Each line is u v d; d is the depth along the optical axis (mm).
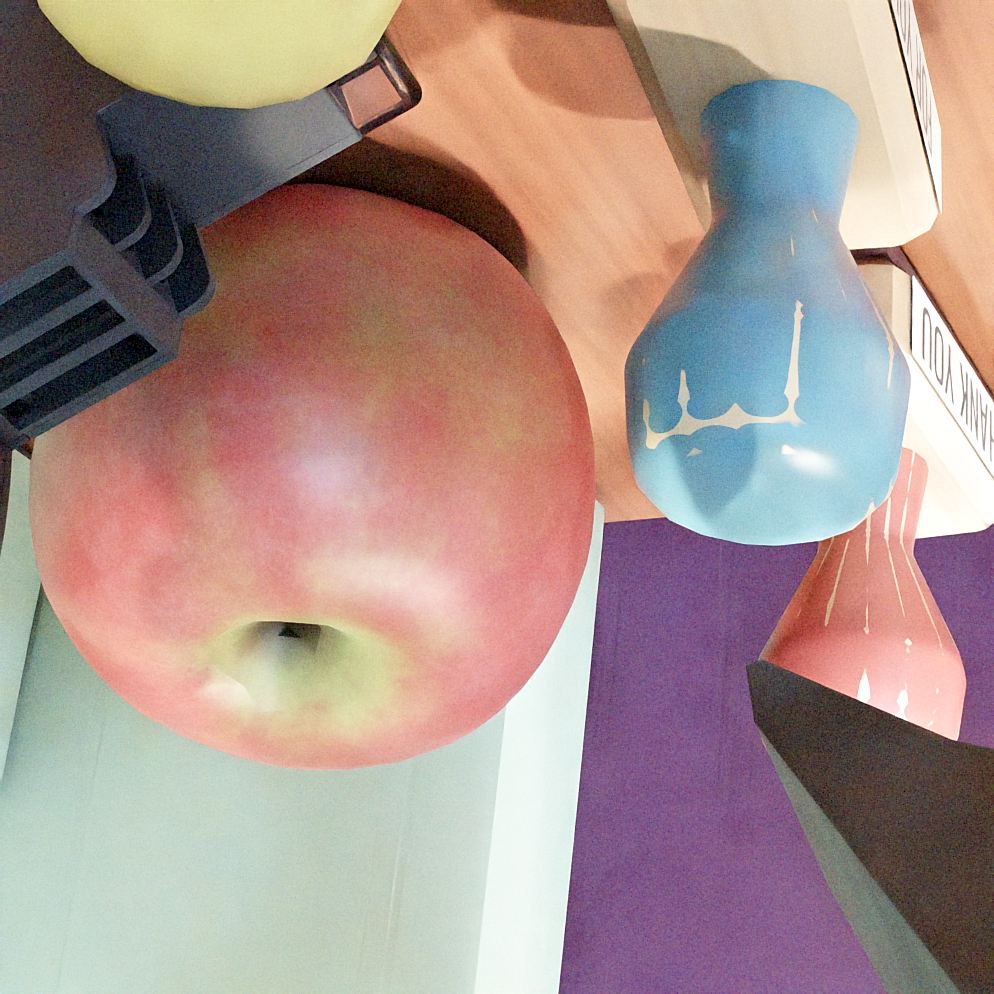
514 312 233
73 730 318
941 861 110
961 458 259
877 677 236
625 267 261
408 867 281
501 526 222
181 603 220
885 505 251
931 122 206
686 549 402
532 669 241
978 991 93
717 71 188
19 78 159
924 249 248
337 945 280
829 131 188
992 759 121
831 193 187
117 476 219
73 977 298
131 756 310
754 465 171
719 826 373
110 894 301
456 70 226
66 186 152
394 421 216
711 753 381
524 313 236
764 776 374
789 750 141
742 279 175
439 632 225
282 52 124
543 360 233
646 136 234
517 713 287
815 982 352
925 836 115
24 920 306
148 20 121
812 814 137
